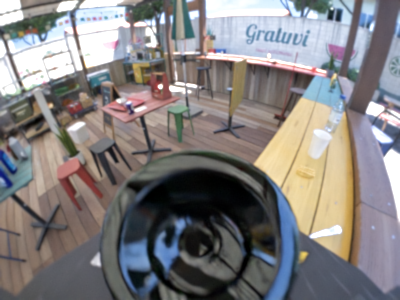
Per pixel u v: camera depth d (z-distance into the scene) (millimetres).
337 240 333
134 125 2819
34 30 2452
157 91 1778
